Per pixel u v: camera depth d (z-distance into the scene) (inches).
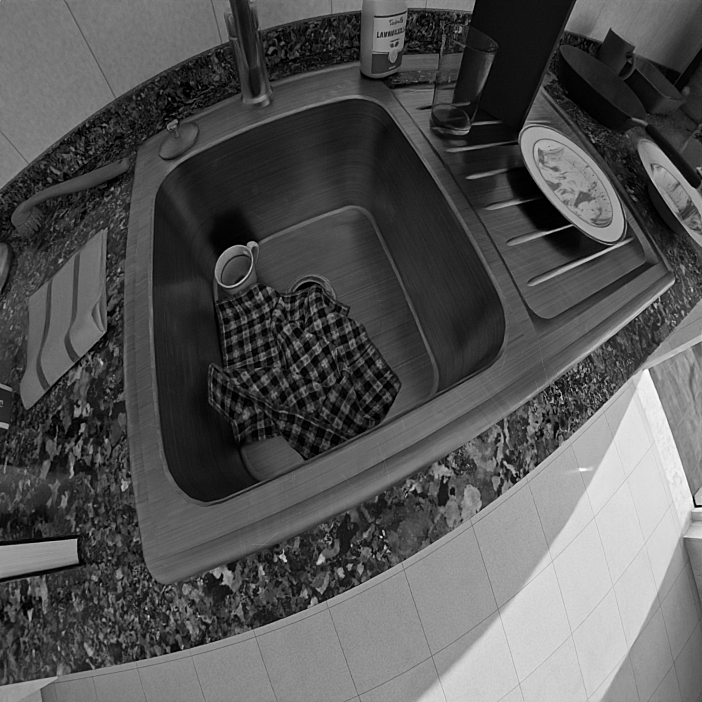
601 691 30.33
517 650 33.98
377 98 12.71
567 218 9.99
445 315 13.59
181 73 11.91
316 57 14.43
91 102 10.48
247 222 16.50
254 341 16.03
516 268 10.05
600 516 39.23
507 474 7.80
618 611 34.15
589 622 34.19
